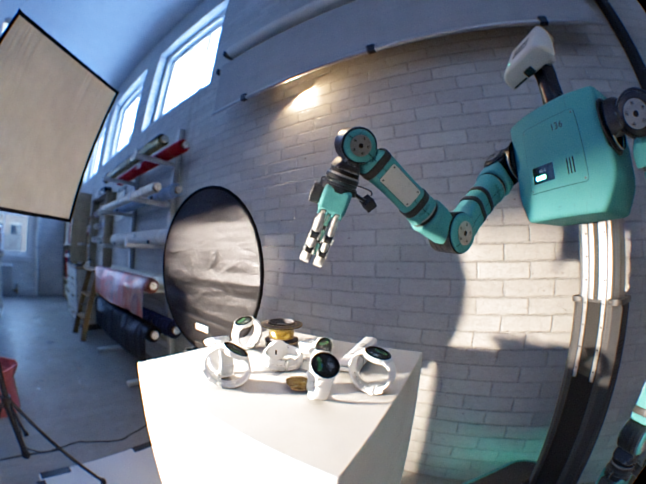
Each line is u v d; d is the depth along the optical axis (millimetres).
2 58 336
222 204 828
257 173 1562
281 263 1417
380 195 1143
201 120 1979
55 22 1971
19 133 507
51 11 1756
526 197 529
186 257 926
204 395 343
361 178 1197
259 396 358
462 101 945
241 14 1888
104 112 845
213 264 834
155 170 2376
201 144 1936
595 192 328
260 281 711
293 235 1386
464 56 927
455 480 794
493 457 734
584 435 338
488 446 760
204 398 334
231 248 789
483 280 883
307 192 1356
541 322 735
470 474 770
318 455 226
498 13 694
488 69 869
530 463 540
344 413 313
